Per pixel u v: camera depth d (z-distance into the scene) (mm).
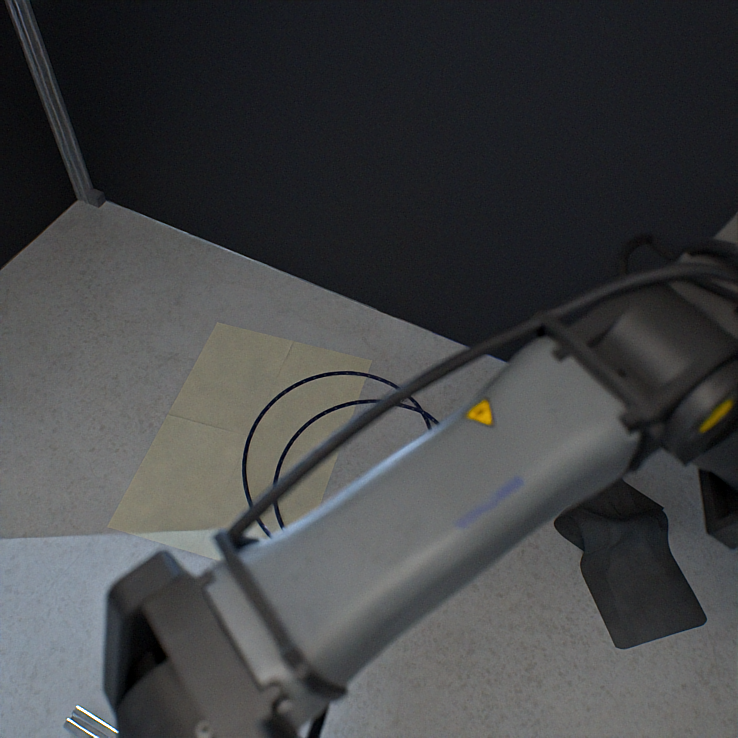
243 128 874
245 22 764
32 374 927
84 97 970
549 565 790
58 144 1037
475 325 928
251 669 255
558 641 744
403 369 940
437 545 276
